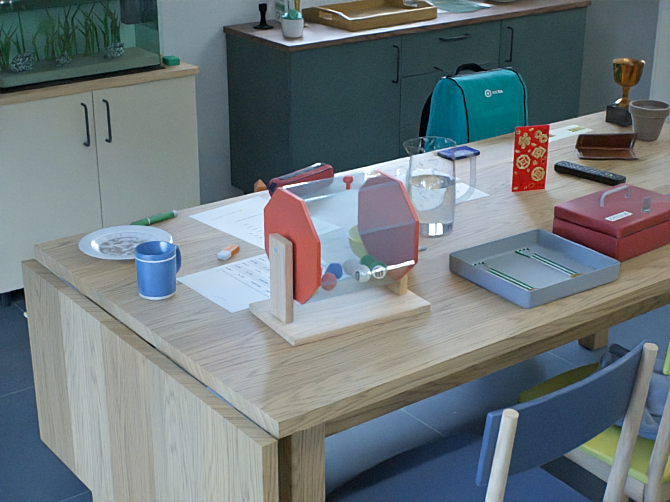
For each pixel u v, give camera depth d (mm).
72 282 2400
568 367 3610
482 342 2095
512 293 2244
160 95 4062
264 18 4498
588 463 2362
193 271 2395
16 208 3862
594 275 2304
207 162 4698
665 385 2399
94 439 2414
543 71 5079
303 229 2047
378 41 4466
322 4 4804
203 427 1980
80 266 2419
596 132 3354
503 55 4900
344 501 2144
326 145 4467
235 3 4550
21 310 3988
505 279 2343
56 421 2579
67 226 3998
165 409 2090
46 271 2475
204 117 4623
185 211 2729
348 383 1951
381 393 1955
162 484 2179
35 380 2631
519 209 2748
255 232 2603
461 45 4736
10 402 3398
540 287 2314
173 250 2244
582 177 2959
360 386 1942
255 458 1852
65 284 2411
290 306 2116
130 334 2194
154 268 2229
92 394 2364
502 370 3590
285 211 2095
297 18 4316
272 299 2151
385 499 2150
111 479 2387
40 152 3853
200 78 4557
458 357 2047
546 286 2230
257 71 4438
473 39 4766
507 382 3519
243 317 2190
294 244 2089
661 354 3693
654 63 5286
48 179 3900
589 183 2927
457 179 2947
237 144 4682
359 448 3168
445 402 3404
